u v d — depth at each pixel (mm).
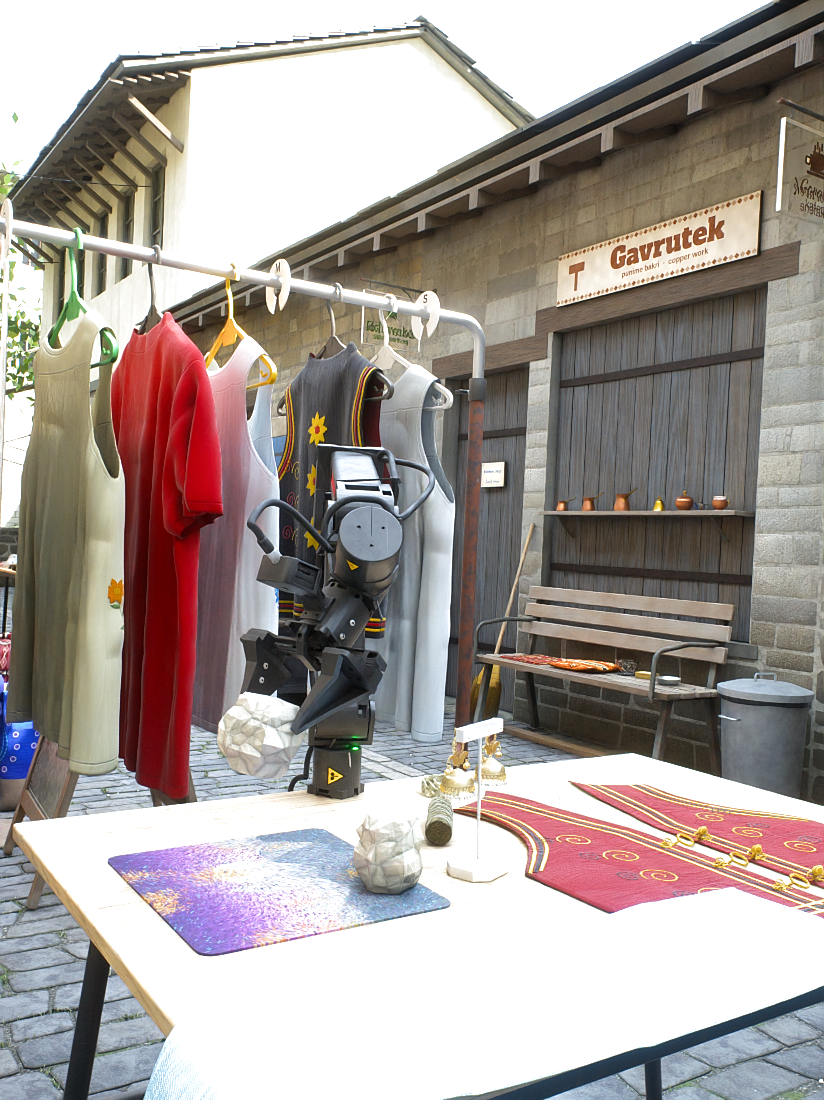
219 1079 577
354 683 930
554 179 5897
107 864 948
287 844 1026
